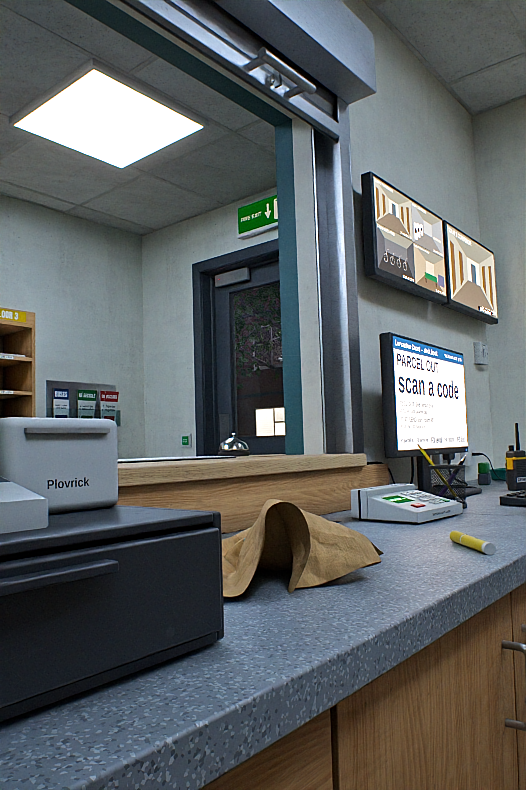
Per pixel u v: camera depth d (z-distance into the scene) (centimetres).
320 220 161.6
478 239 259.2
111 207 355.9
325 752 47.3
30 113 247.0
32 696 35.0
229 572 74.4
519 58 224.4
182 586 44.4
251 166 309.2
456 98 250.8
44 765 30.1
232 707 36.7
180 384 376.8
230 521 111.9
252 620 54.9
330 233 163.5
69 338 358.0
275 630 51.7
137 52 215.8
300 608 58.5
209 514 48.3
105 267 381.5
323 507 135.3
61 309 355.1
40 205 348.5
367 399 176.3
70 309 359.8
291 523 67.2
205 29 121.5
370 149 188.9
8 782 28.5
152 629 41.9
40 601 35.7
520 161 251.2
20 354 313.2
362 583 68.1
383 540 97.4
